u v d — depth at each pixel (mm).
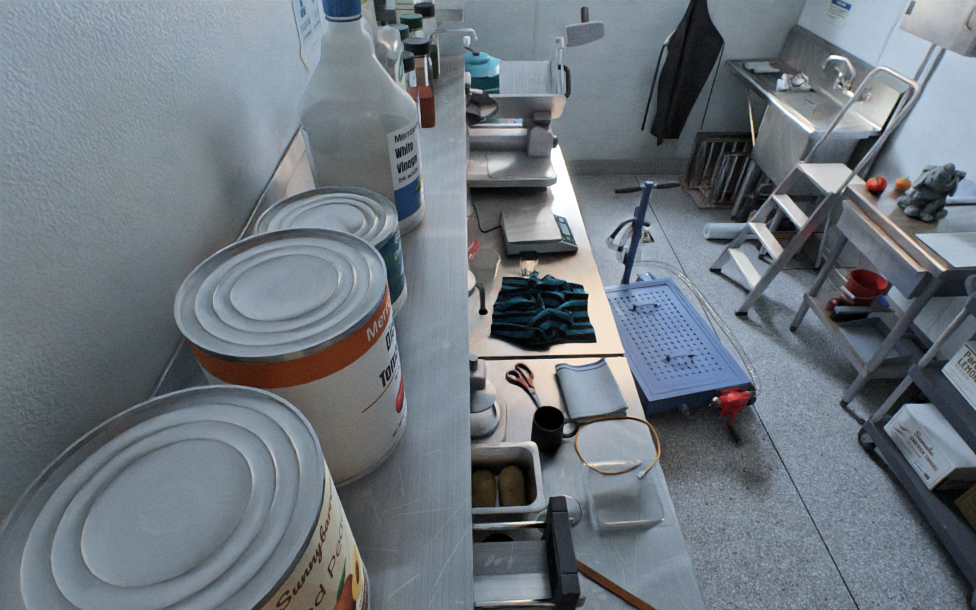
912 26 2377
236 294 400
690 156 4128
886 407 2224
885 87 2809
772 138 3269
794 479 2283
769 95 3232
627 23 3578
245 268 424
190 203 579
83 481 283
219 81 653
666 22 3584
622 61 3743
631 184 4231
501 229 2081
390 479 475
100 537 261
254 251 441
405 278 693
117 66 462
